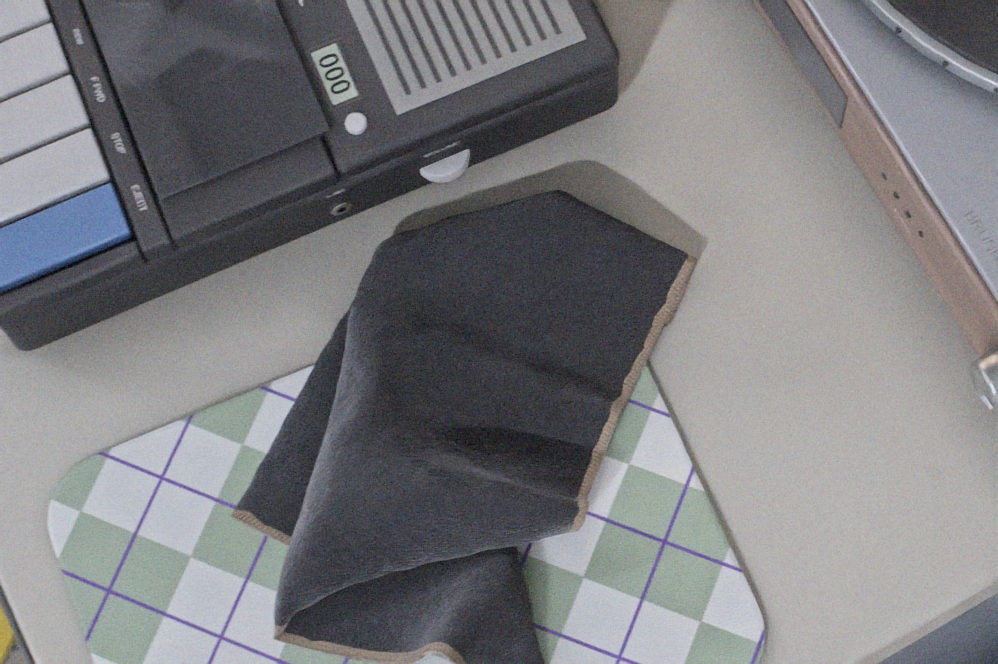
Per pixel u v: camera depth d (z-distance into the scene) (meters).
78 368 0.770
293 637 0.735
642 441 0.776
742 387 0.791
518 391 0.770
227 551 0.746
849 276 0.812
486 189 0.813
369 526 0.728
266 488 0.752
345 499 0.729
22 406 0.763
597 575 0.756
